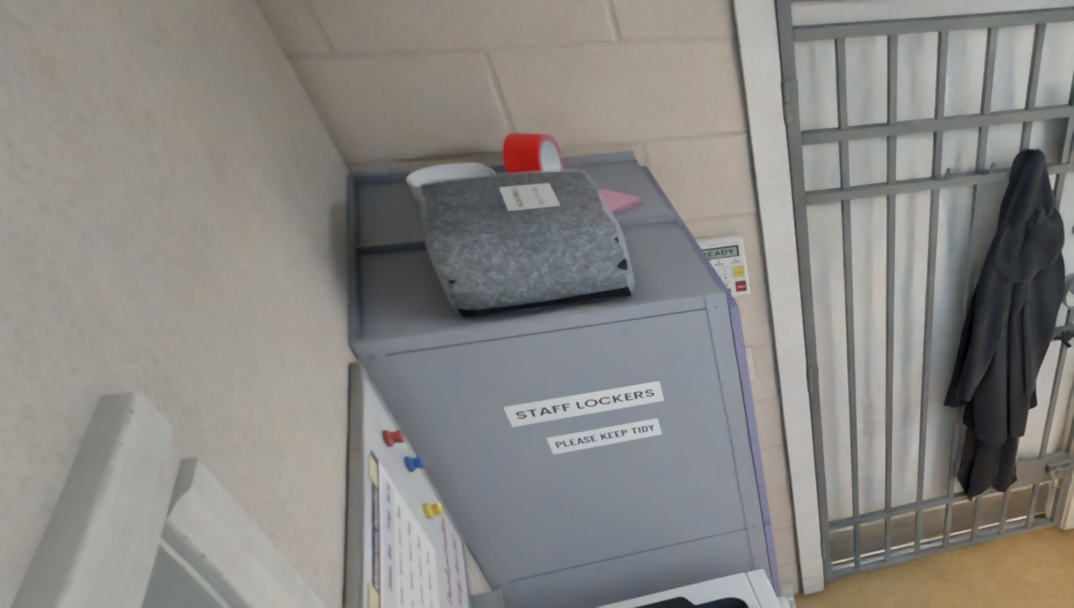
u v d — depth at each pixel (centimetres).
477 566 147.4
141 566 48.8
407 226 142.8
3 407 44.8
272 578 62.6
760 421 234.2
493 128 160.6
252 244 90.1
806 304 212.2
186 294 70.0
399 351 115.5
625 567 160.7
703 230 188.6
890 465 266.8
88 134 64.9
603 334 123.8
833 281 219.6
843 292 223.1
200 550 55.9
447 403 123.5
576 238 116.6
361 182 155.2
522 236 114.4
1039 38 184.5
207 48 102.2
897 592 298.2
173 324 65.8
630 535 155.1
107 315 57.3
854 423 248.3
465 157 162.5
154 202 70.9
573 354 124.5
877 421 261.6
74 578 42.3
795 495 258.2
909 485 288.8
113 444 49.7
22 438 45.3
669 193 180.1
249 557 60.4
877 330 236.0
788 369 222.4
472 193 124.1
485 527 142.3
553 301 121.4
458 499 136.2
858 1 174.1
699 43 161.9
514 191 123.5
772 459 246.3
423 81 152.0
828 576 296.7
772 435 239.5
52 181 57.5
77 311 54.2
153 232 68.6
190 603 57.8
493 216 118.0
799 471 251.3
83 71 68.6
